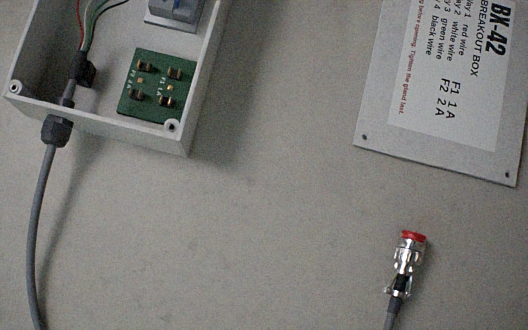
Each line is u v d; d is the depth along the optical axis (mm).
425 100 548
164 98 533
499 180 536
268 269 526
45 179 504
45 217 529
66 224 529
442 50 558
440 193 542
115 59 554
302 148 547
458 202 541
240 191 538
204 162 542
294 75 559
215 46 537
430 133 543
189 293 520
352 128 551
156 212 533
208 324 516
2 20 563
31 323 511
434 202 540
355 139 540
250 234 531
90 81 542
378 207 538
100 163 540
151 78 543
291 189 539
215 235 530
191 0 542
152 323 515
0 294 515
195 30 554
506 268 531
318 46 565
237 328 516
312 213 536
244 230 532
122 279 521
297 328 517
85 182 536
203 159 543
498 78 554
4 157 538
